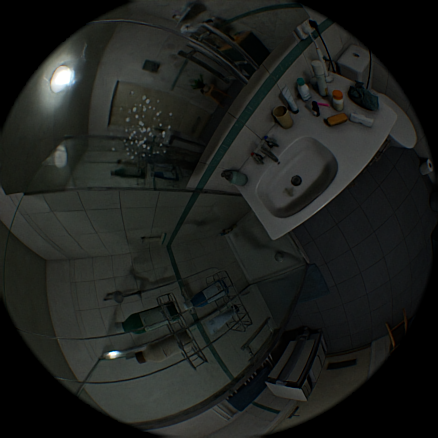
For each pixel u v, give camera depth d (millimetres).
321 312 712
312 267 906
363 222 514
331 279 723
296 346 574
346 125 192
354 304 426
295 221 434
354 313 380
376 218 397
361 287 425
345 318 446
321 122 274
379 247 347
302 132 354
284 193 573
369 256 428
